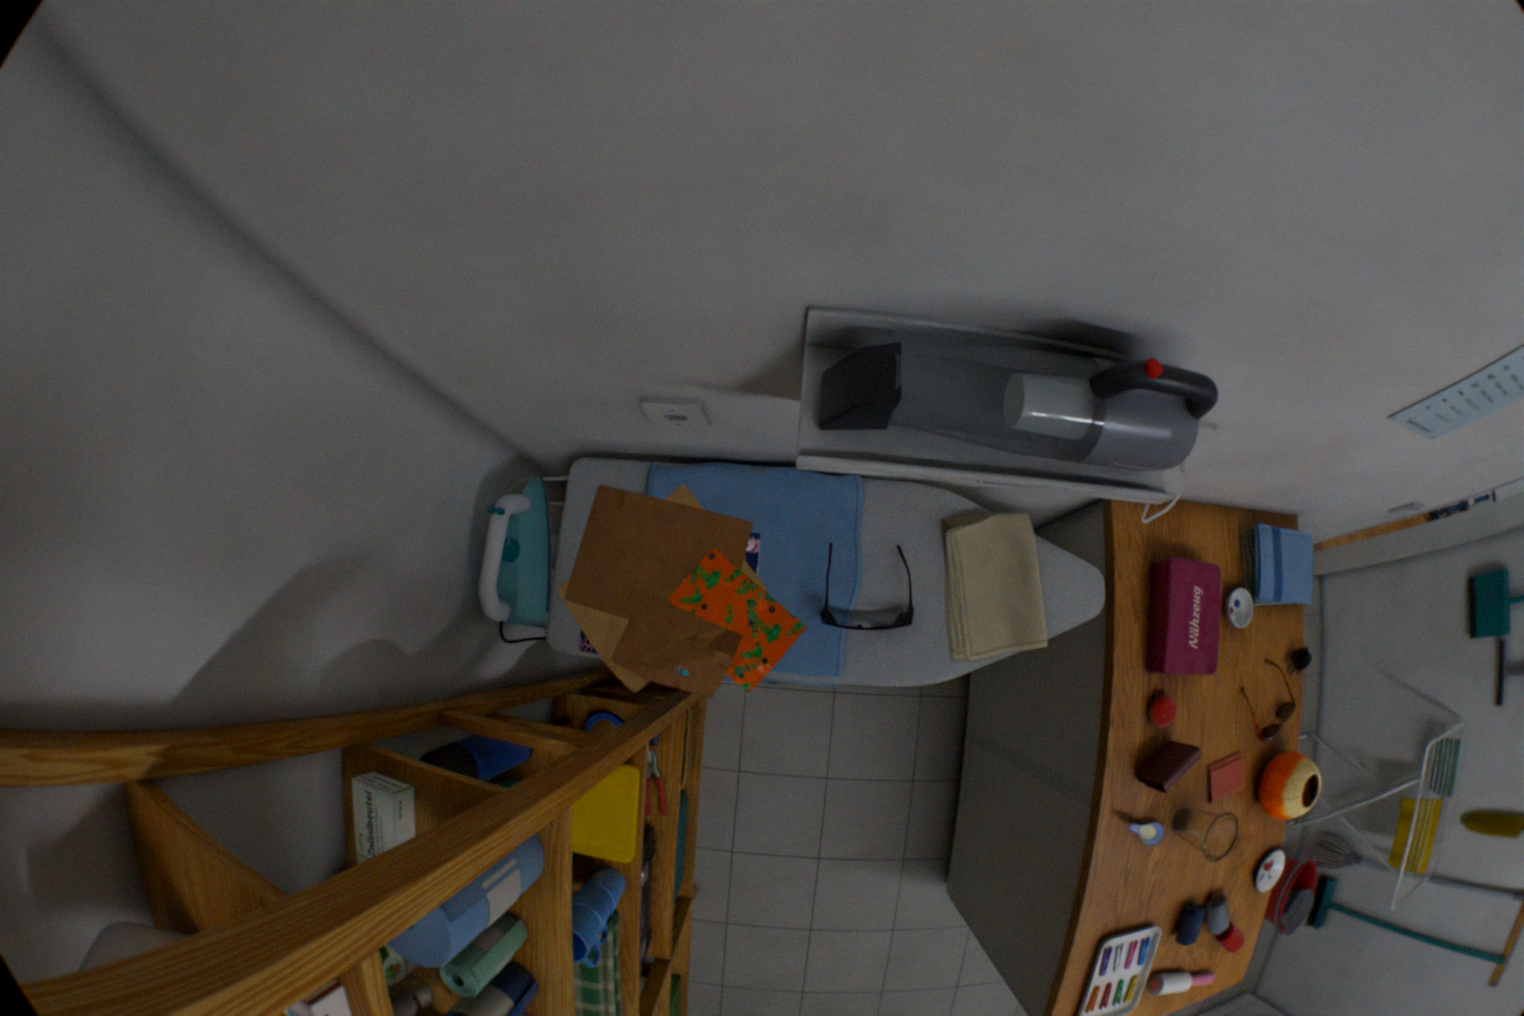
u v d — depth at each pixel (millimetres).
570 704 1214
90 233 115
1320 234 222
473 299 463
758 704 1670
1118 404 392
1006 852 1120
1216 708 796
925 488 901
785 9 189
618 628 845
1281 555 807
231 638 343
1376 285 231
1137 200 270
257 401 371
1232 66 145
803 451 492
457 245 377
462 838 307
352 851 463
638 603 852
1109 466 442
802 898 1512
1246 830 726
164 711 239
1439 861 554
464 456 807
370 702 572
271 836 345
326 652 494
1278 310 320
